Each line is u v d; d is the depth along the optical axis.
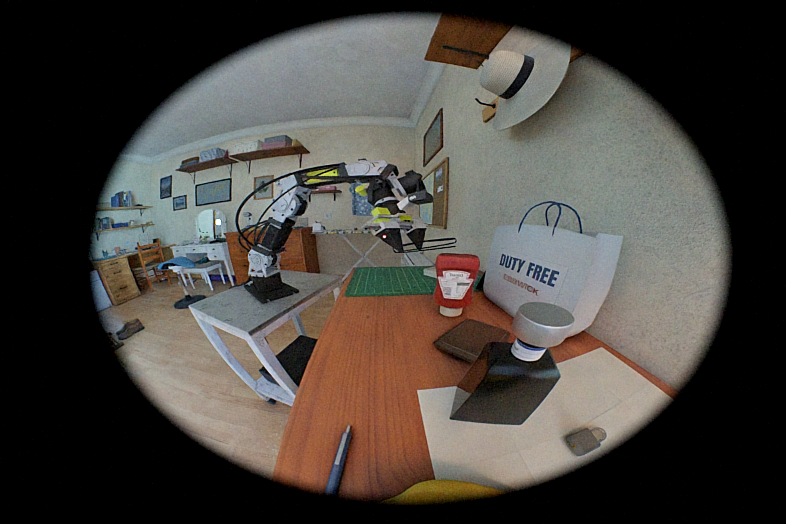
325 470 0.063
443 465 0.078
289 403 0.468
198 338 0.876
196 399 0.400
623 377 0.140
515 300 0.354
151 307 1.035
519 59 0.183
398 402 0.166
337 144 1.938
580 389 0.147
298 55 0.550
